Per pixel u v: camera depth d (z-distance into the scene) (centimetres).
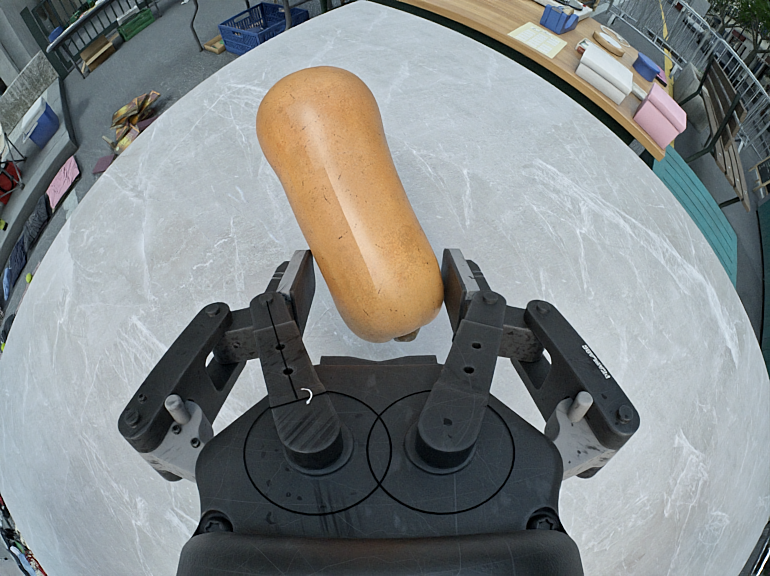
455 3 47.3
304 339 25.7
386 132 31.6
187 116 33.3
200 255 27.7
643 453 22.2
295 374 7.1
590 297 26.9
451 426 5.6
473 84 34.6
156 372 7.4
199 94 34.6
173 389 7.0
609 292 27.1
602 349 25.5
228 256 27.7
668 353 25.1
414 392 7.4
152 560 18.3
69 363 24.1
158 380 7.1
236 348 10.1
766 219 111.2
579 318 26.3
